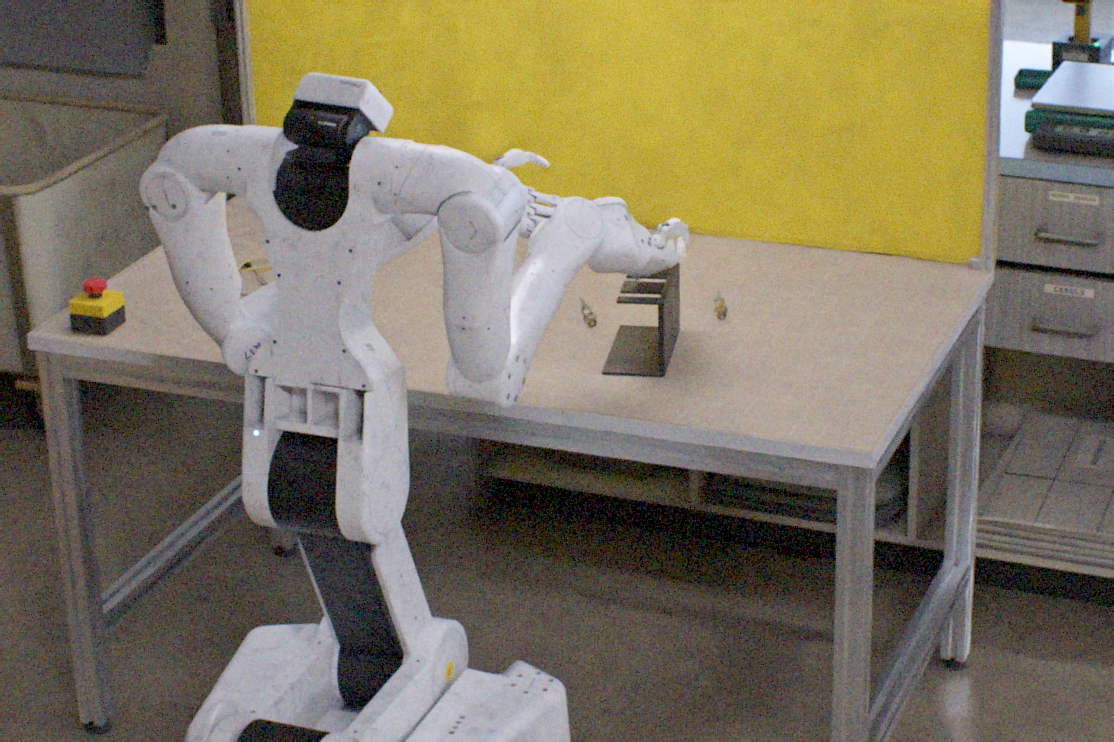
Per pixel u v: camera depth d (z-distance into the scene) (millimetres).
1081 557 4717
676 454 3780
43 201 5422
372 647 3787
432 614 4829
